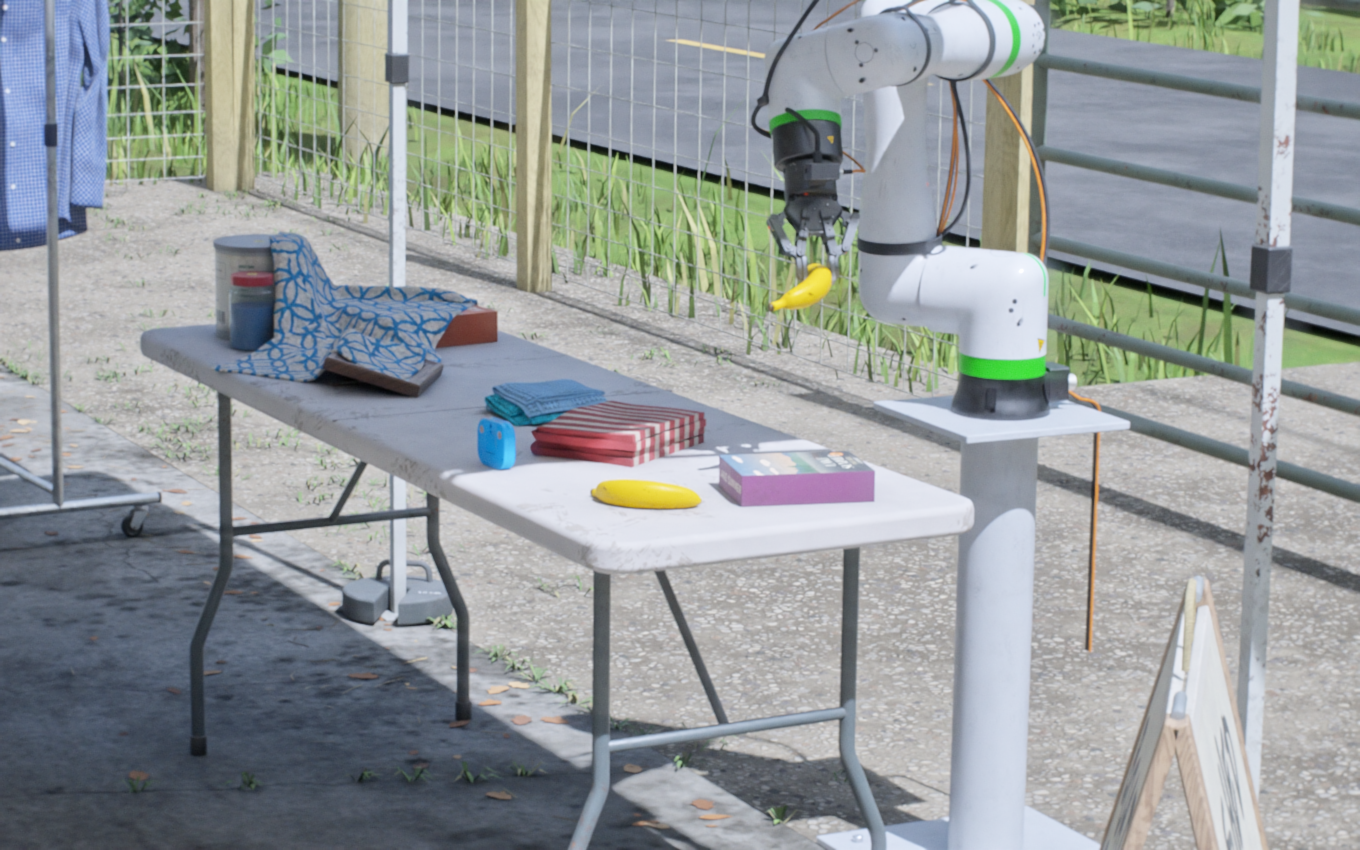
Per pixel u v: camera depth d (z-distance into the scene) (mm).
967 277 5184
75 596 7010
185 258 11699
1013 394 5184
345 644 6673
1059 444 8727
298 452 8497
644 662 6584
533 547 7520
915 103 5192
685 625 4817
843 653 4803
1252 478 4260
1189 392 9470
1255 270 4209
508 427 4795
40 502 7879
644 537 4412
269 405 5371
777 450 4974
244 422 8865
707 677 4771
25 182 7589
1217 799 3281
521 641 6726
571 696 6306
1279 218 4186
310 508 7873
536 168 10987
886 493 4694
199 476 8200
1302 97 7382
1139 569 7388
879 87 4742
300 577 7207
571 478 4763
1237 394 9438
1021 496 5231
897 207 5220
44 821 5527
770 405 9197
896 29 4696
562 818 5602
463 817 5598
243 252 5789
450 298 5899
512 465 4808
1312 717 6247
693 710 6257
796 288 4654
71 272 11359
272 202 13089
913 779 5848
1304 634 6847
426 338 5742
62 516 7739
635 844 5473
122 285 11096
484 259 11758
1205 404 9296
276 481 8157
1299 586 7248
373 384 5445
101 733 6034
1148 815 3144
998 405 5183
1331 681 6495
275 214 12830
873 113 5203
